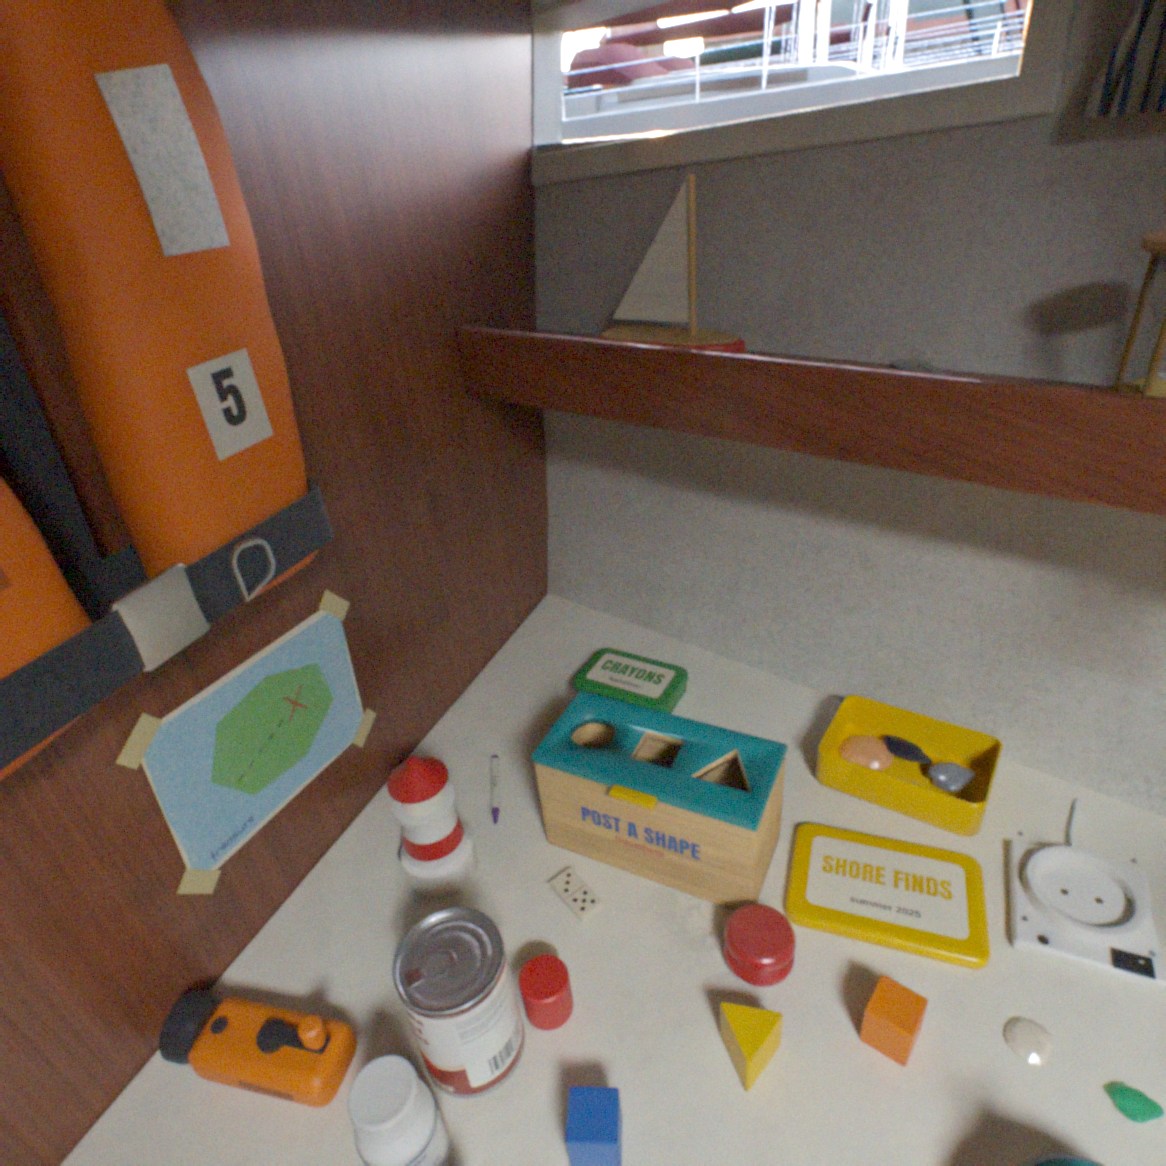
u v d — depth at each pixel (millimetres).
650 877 663
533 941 627
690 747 644
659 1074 532
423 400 764
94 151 366
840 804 722
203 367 433
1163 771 674
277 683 635
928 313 675
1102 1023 536
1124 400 462
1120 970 556
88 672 396
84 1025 519
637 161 804
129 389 408
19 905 466
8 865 457
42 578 374
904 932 594
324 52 586
